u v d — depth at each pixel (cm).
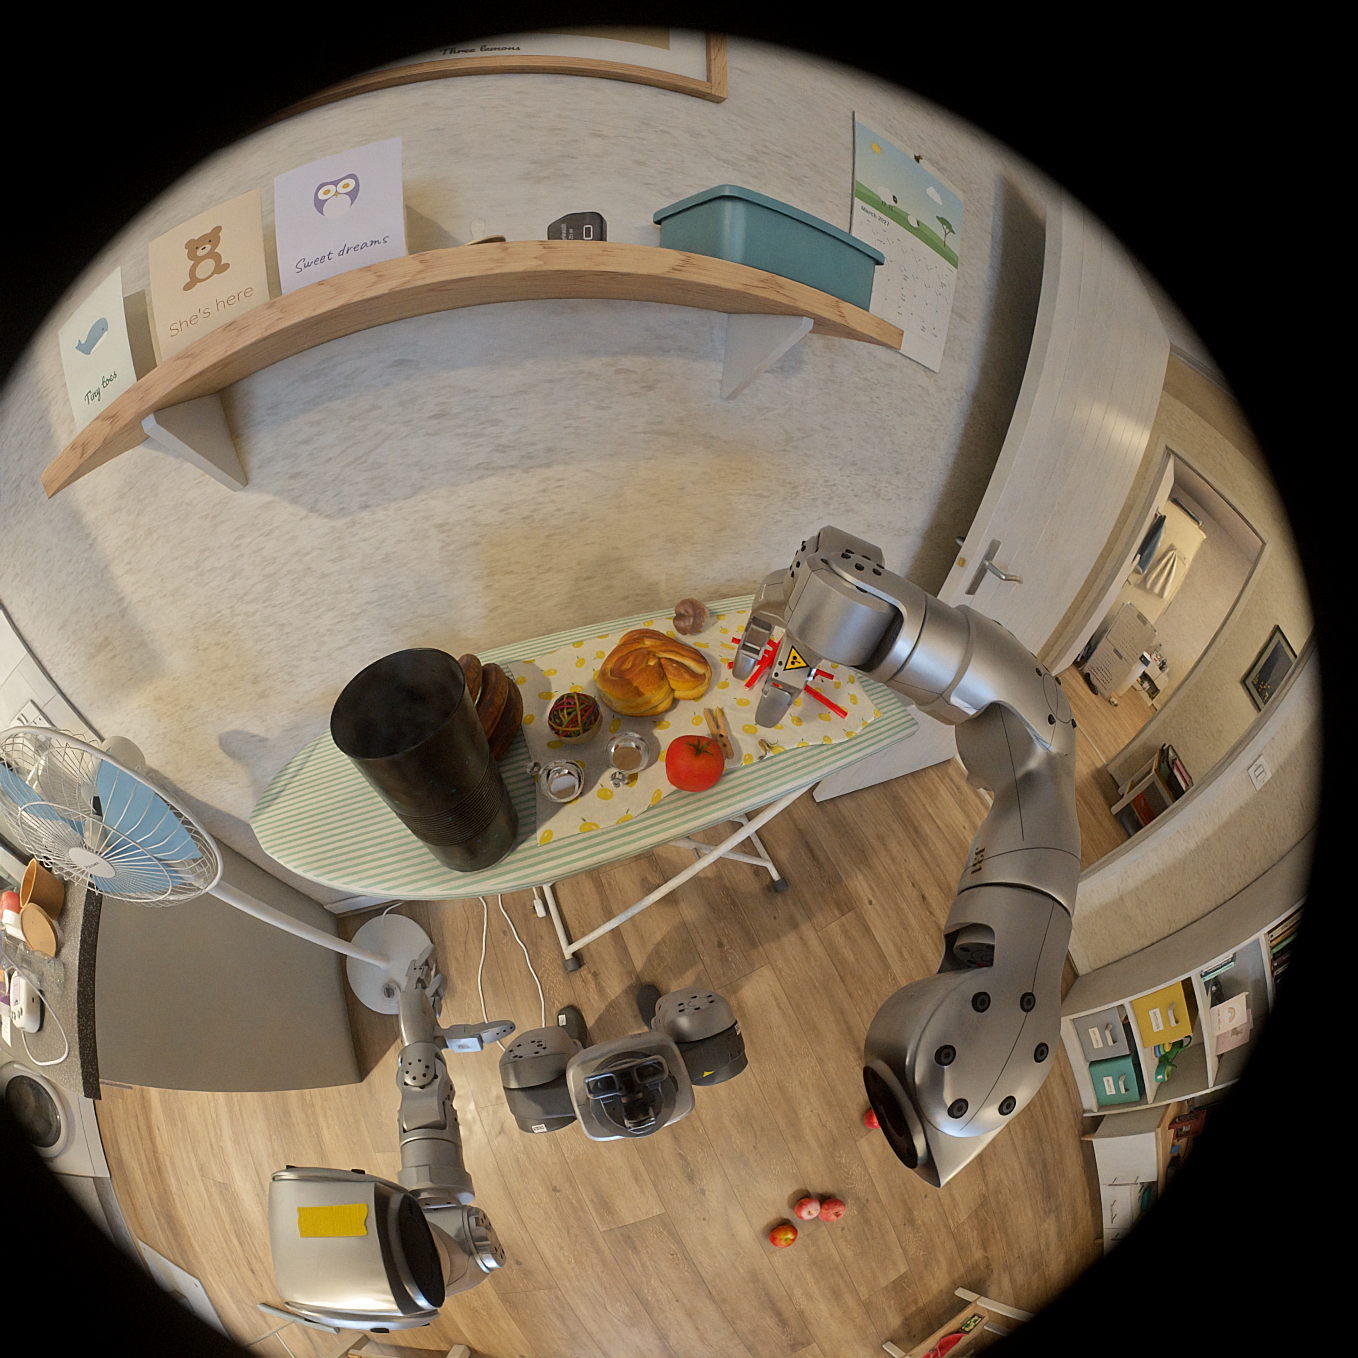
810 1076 84.4
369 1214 5.8
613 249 15.8
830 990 100.2
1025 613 78.1
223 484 25.5
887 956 104.6
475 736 27.5
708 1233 55.6
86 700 29.4
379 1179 8.7
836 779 128.2
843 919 113.9
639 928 115.1
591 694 52.0
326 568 42.1
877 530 70.8
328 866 36.8
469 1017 96.6
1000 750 16.2
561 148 10.9
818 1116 76.1
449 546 47.7
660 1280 45.0
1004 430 53.1
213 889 44.7
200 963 46.4
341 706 25.0
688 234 18.5
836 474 57.2
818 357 39.0
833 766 46.0
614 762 45.6
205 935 51.3
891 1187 54.8
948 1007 9.5
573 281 20.1
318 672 52.5
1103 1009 51.8
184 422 15.4
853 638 18.0
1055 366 22.4
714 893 121.6
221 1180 37.3
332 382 25.9
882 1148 65.0
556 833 40.4
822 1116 75.9
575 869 38.8
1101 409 24.7
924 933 107.5
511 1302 36.9
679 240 19.8
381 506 39.8
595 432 42.6
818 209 18.3
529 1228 56.7
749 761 46.0
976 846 14.7
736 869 126.4
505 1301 36.9
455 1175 19.4
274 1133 59.6
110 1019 18.7
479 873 37.6
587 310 29.7
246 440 25.2
